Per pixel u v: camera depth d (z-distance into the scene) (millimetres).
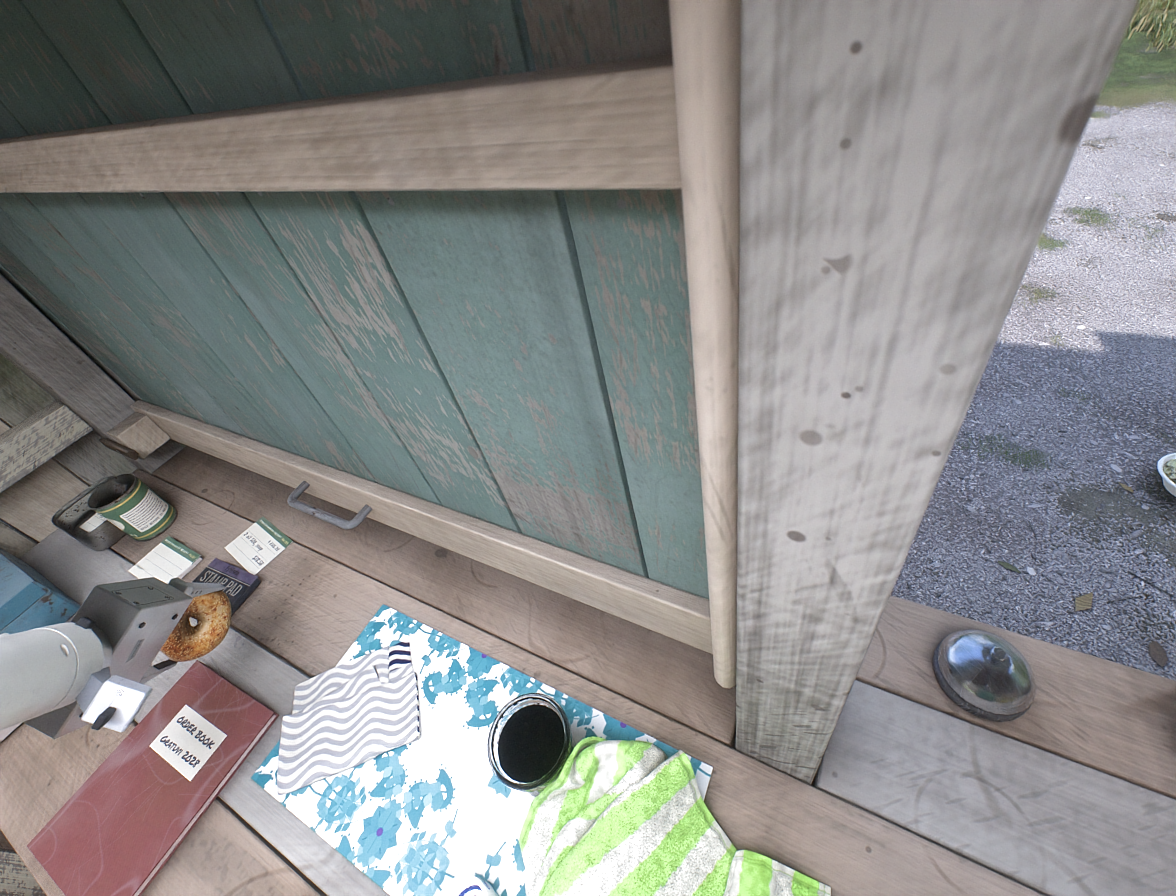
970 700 531
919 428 188
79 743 703
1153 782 479
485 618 723
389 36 269
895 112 130
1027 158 124
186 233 506
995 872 458
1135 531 1559
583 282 326
